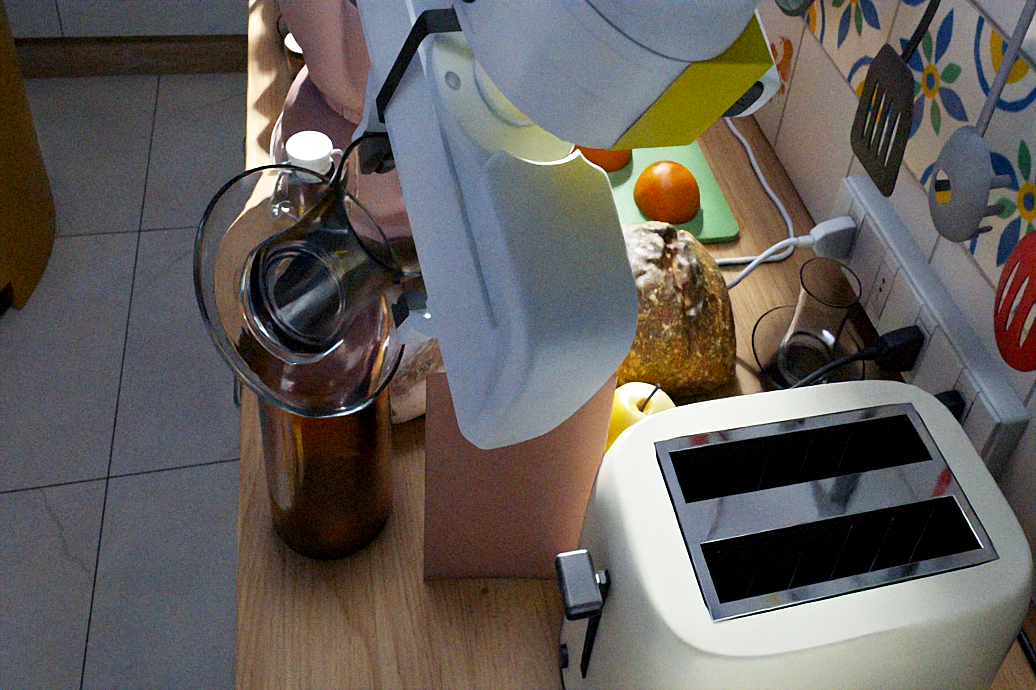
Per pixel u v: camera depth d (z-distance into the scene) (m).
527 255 0.312
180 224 2.173
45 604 1.533
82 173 2.243
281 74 1.112
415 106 0.368
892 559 0.596
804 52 1.062
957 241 0.736
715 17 0.270
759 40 0.306
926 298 0.833
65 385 1.827
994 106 0.684
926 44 0.848
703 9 0.265
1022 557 0.549
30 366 1.845
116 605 1.549
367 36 0.396
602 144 0.308
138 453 1.748
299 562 0.695
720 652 0.482
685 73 0.285
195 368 1.900
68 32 2.403
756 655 0.484
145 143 2.350
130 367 1.878
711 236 1.009
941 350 0.806
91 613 1.534
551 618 0.693
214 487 1.723
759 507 0.545
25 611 1.521
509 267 0.309
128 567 1.596
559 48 0.276
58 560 1.586
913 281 0.848
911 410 0.615
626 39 0.268
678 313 0.819
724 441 0.575
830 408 0.607
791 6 0.956
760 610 0.500
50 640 1.495
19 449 1.718
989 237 0.783
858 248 0.922
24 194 1.909
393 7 0.378
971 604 0.523
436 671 0.654
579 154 0.345
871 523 0.564
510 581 0.709
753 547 0.541
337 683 0.639
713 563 0.539
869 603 0.514
